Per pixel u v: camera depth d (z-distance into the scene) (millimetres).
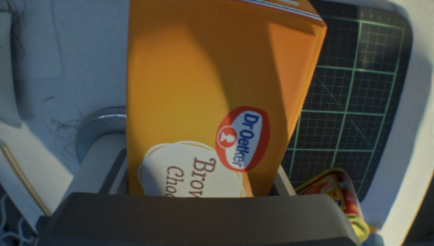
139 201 97
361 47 257
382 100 286
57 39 283
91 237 80
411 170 340
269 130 104
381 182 356
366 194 366
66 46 288
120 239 81
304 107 302
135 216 90
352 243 84
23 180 425
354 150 327
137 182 131
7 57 265
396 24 237
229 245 81
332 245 82
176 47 92
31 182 424
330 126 312
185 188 128
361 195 368
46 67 303
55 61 298
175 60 95
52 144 370
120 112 319
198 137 111
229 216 92
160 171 124
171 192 131
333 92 289
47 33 279
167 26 89
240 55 91
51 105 333
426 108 286
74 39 283
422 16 229
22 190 441
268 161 112
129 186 134
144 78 101
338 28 251
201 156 116
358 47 258
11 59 276
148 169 125
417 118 296
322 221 90
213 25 87
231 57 92
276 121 102
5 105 293
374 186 361
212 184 124
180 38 91
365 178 350
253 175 117
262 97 98
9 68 274
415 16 231
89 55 293
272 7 85
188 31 89
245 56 91
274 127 103
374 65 266
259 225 89
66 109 335
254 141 108
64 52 292
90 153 310
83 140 344
